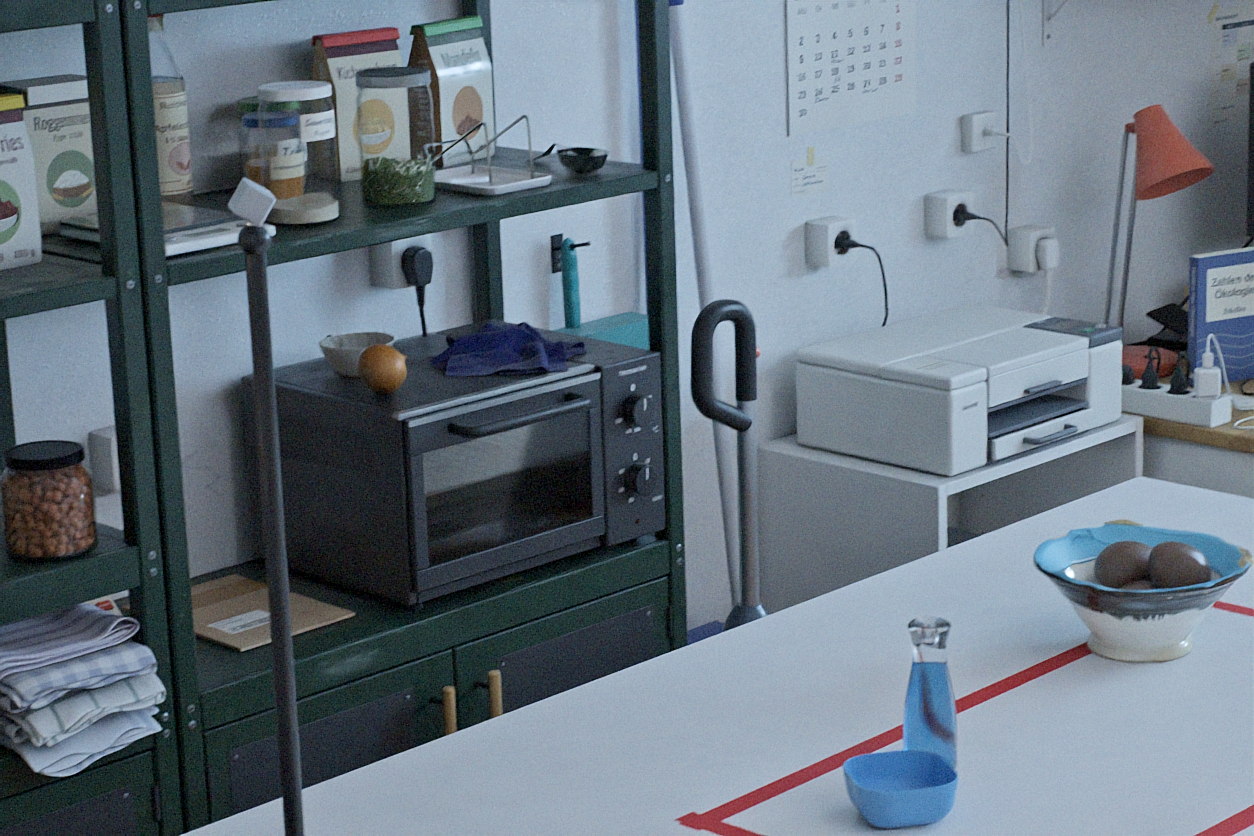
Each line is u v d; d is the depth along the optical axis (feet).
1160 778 8.694
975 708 9.353
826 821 8.449
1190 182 14.756
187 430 11.229
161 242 9.520
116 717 9.636
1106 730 9.113
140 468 9.604
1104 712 9.275
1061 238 15.260
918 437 13.038
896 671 9.736
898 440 13.132
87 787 9.662
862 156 13.954
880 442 13.218
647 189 11.176
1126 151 14.762
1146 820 8.373
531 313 12.492
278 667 7.844
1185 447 13.953
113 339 9.505
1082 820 8.390
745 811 8.547
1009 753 8.943
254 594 10.990
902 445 13.120
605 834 8.408
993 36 14.557
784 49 13.418
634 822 8.491
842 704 9.433
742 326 11.635
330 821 8.580
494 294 12.134
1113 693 9.448
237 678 10.089
